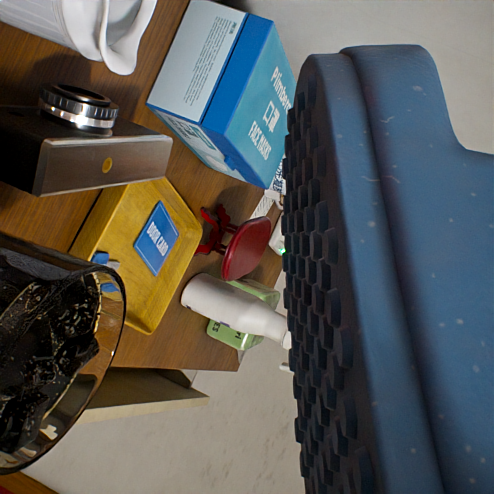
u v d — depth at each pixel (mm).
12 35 389
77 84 461
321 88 56
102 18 287
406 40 568
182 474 2102
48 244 502
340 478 52
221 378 2134
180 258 725
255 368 2117
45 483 2191
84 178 386
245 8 642
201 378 2148
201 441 2109
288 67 615
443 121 54
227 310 791
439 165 50
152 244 664
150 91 554
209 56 546
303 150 66
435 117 54
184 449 2116
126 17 354
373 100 54
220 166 688
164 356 845
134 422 2167
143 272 675
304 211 63
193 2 557
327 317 51
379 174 50
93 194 534
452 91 622
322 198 57
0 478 2211
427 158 50
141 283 681
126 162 421
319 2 570
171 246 712
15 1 309
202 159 695
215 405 2121
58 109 382
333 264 51
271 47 555
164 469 2117
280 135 673
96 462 2168
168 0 529
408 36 560
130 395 935
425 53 60
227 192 825
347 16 572
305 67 66
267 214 1037
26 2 306
